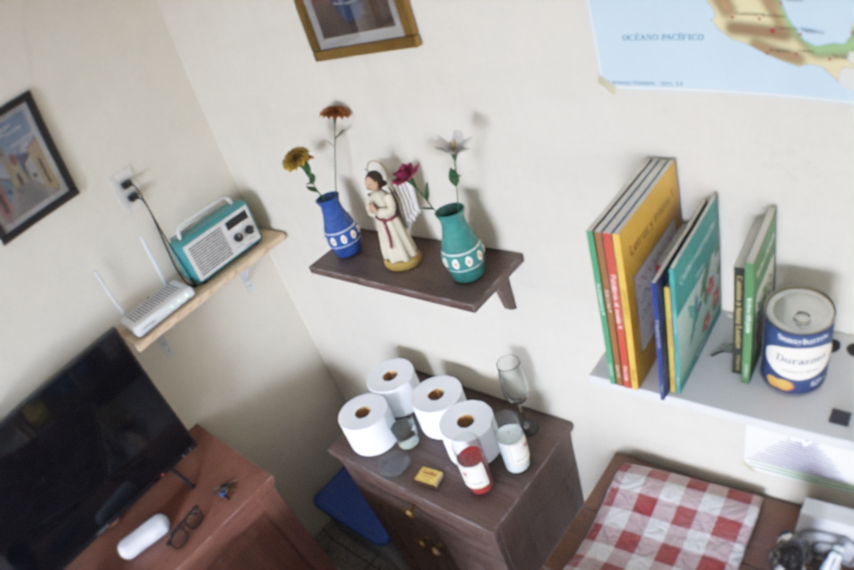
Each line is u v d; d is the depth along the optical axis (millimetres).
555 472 1389
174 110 1520
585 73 840
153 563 1297
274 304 1888
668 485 1159
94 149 1369
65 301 1372
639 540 1100
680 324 760
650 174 805
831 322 678
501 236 1160
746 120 727
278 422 1969
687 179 839
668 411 1156
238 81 1392
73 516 1288
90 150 1361
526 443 1279
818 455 961
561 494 1440
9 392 1273
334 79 1179
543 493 1361
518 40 874
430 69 1014
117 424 1371
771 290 812
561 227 1051
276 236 1668
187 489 1493
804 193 729
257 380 1880
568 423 1375
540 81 896
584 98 867
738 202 805
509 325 1311
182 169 1573
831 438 670
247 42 1278
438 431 1426
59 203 1306
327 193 1300
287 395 1982
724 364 836
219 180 1668
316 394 2080
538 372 1348
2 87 1145
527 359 1345
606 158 907
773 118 700
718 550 1022
